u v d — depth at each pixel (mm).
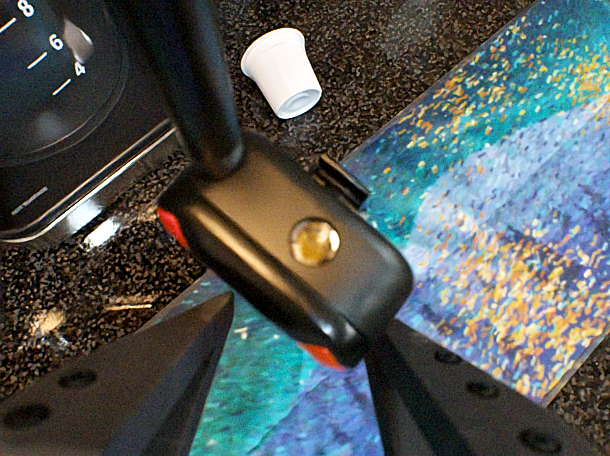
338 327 87
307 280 88
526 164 307
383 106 326
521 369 259
